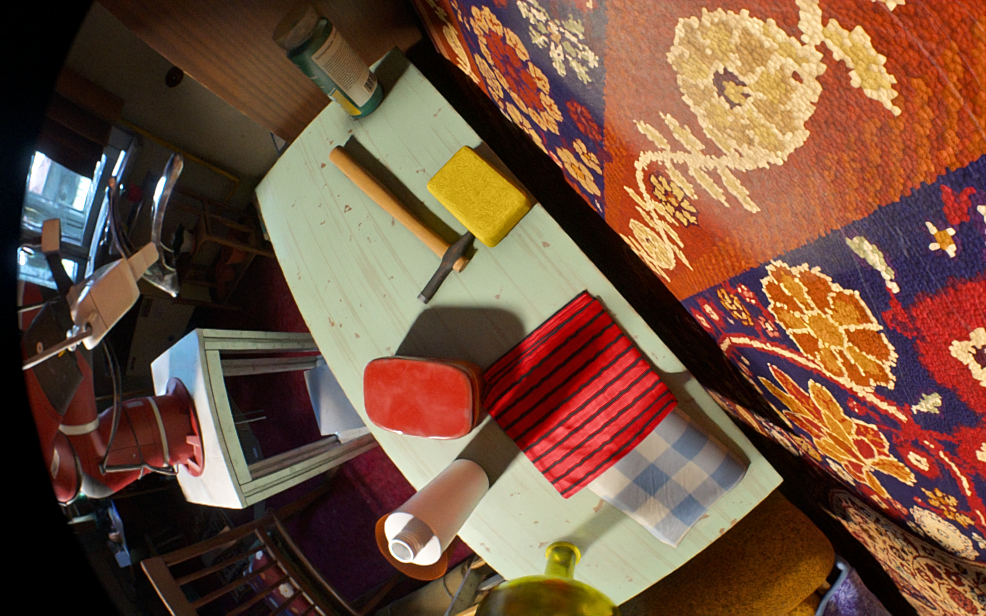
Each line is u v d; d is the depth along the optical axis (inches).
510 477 13.89
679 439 13.42
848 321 5.62
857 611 13.94
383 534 32.34
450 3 10.31
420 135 15.79
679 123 5.94
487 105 19.80
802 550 14.02
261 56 10.60
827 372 7.62
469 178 13.90
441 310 14.75
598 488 13.69
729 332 12.68
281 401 44.13
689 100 5.20
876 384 5.86
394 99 16.11
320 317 14.68
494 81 13.59
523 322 14.70
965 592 5.15
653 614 15.30
